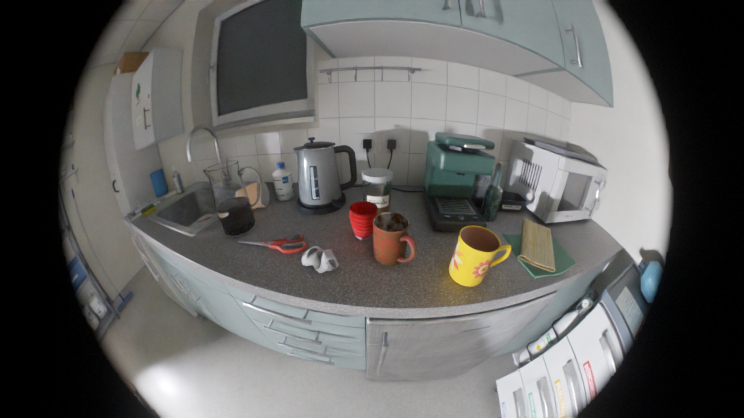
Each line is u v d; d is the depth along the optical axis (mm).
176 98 666
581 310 253
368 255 414
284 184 656
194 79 691
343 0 290
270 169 849
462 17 276
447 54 508
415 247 331
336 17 313
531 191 536
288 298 305
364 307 286
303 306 310
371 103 688
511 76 554
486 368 588
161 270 590
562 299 340
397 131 724
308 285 327
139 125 537
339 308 296
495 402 351
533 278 280
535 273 290
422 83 632
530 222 469
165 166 945
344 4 295
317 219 560
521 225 479
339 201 585
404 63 607
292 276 345
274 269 358
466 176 553
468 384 530
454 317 302
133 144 598
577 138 514
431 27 330
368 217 429
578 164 343
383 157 774
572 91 372
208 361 528
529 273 297
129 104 456
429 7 279
